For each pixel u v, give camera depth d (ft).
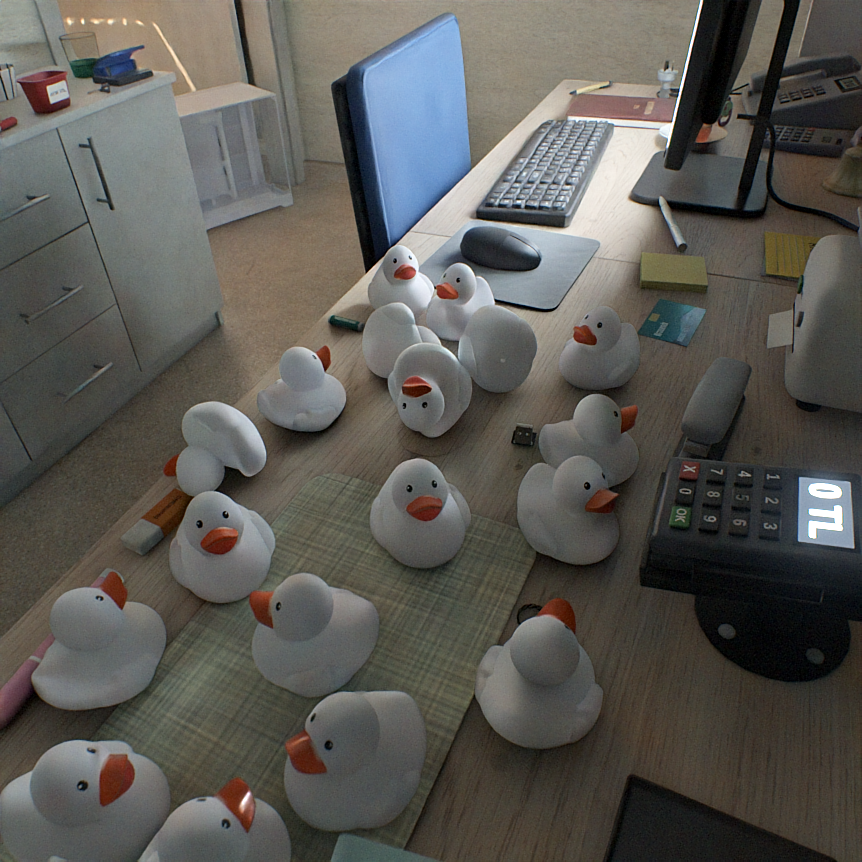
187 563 1.594
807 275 2.086
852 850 1.186
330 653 1.387
